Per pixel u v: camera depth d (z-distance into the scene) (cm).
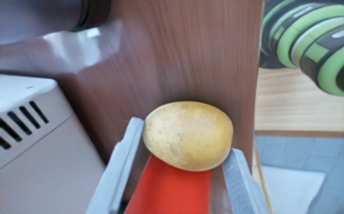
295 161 129.7
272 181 151.3
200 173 18.6
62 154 18.6
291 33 54.7
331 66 36.4
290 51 54.1
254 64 11.7
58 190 18.8
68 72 18.0
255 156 106.0
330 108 97.4
